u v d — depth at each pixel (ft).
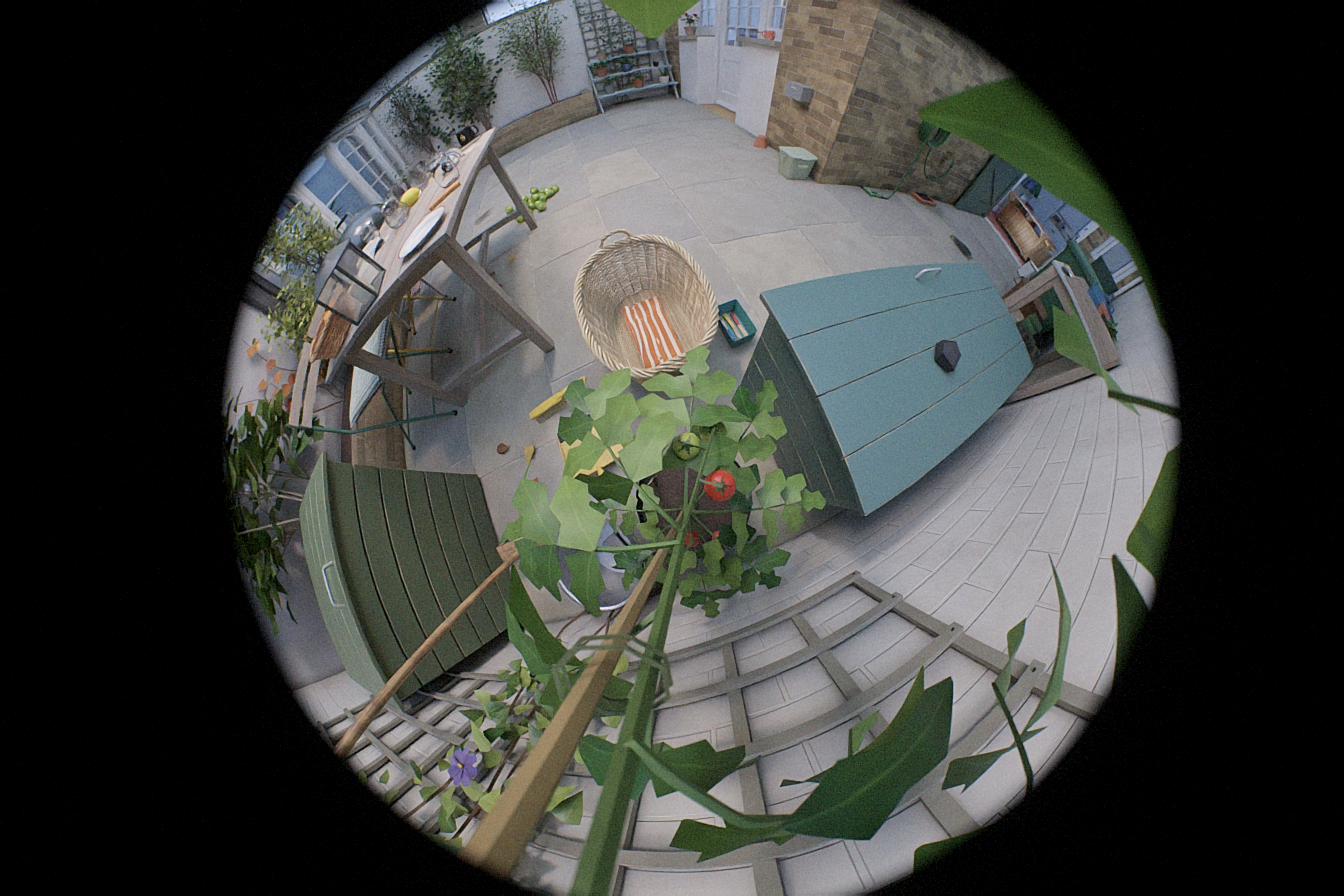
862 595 1.359
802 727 0.586
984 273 1.753
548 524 0.650
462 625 1.700
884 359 1.527
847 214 3.869
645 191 3.897
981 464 1.808
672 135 4.378
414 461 3.147
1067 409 1.036
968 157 2.119
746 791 0.373
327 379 0.844
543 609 2.886
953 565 1.038
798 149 3.419
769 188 3.929
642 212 3.785
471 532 2.536
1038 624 0.293
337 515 0.756
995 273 3.950
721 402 3.277
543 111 3.795
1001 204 4.245
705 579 1.581
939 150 2.335
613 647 0.197
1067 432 0.874
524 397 3.291
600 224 3.753
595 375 3.325
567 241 3.705
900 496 2.486
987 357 1.564
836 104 1.985
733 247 3.638
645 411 1.007
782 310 1.564
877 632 0.979
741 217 3.756
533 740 0.537
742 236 3.677
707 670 1.278
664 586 0.418
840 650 1.004
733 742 0.670
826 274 3.587
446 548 2.020
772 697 0.885
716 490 0.797
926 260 3.771
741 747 0.240
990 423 2.494
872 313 1.579
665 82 4.233
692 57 2.853
